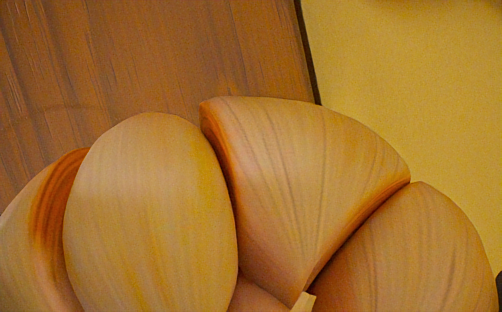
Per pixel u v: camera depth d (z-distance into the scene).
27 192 0.101
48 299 0.093
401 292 0.092
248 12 0.305
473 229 0.102
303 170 0.093
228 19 0.303
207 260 0.088
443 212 0.099
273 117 0.097
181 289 0.088
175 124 0.099
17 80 0.280
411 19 0.265
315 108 0.101
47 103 0.286
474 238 0.100
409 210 0.098
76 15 0.281
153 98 0.300
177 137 0.096
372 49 0.292
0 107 0.280
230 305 0.095
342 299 0.095
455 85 0.258
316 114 0.099
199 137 0.098
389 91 0.293
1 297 0.095
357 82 0.310
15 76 0.279
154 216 0.089
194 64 0.303
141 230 0.089
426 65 0.268
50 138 0.290
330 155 0.094
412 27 0.266
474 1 0.235
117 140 0.098
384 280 0.093
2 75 0.277
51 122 0.288
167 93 0.302
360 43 0.297
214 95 0.309
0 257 0.097
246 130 0.095
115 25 0.287
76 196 0.095
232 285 0.090
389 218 0.097
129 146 0.096
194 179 0.092
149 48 0.294
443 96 0.266
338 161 0.094
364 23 0.290
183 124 0.100
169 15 0.294
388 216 0.098
